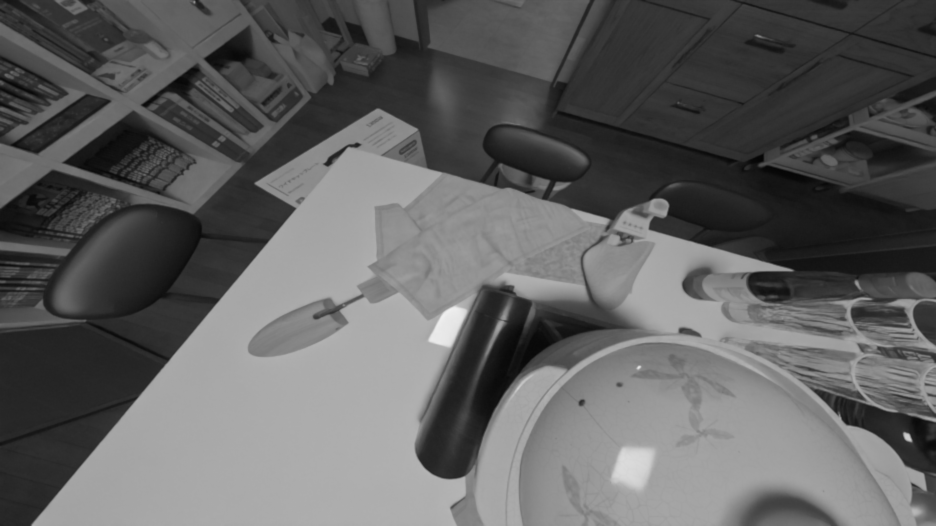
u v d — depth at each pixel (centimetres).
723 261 41.6
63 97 71.2
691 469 12.3
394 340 32.7
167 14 73.7
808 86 93.7
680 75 101.3
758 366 18.7
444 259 36.2
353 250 36.1
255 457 27.4
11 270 77.0
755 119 111.2
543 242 38.9
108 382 68.0
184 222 42.1
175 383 28.9
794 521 10.9
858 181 126.4
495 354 25.7
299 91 122.1
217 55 106.3
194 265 97.3
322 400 29.7
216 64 97.2
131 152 88.9
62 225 82.2
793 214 135.5
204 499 25.9
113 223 36.2
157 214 39.4
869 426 27.1
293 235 36.0
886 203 145.1
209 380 29.3
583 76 112.6
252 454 27.4
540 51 160.8
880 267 69.4
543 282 37.3
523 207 40.1
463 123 134.4
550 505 13.2
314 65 122.9
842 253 74.9
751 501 11.8
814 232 132.7
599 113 129.4
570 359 17.7
